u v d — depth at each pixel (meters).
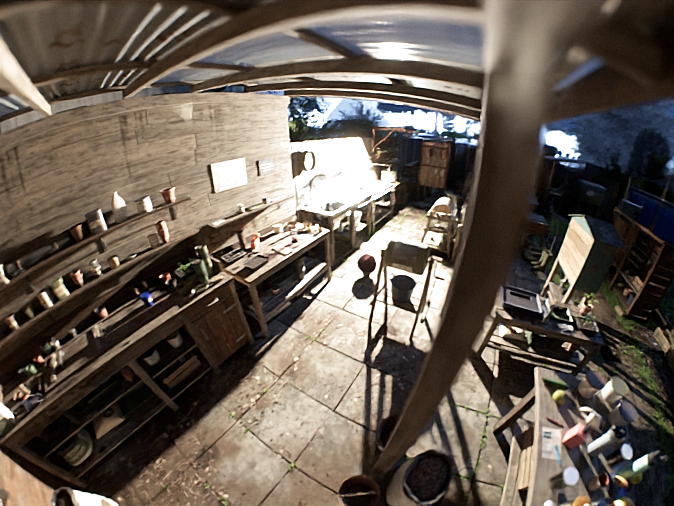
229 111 1.960
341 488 0.895
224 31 0.425
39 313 0.724
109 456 0.873
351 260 3.833
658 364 1.130
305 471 1.204
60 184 0.846
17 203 0.564
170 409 1.470
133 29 0.336
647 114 5.547
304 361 2.122
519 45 0.114
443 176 6.070
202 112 1.719
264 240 2.717
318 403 1.727
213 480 1.031
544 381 0.967
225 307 1.868
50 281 0.865
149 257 1.649
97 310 1.215
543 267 3.305
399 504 0.840
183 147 1.684
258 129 2.349
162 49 0.605
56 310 0.910
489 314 0.313
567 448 0.594
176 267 1.888
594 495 0.311
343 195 4.157
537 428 0.757
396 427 0.625
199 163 1.876
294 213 3.306
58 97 0.624
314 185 3.556
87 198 1.065
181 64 0.587
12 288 0.567
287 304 2.789
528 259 3.676
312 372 2.011
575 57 0.250
